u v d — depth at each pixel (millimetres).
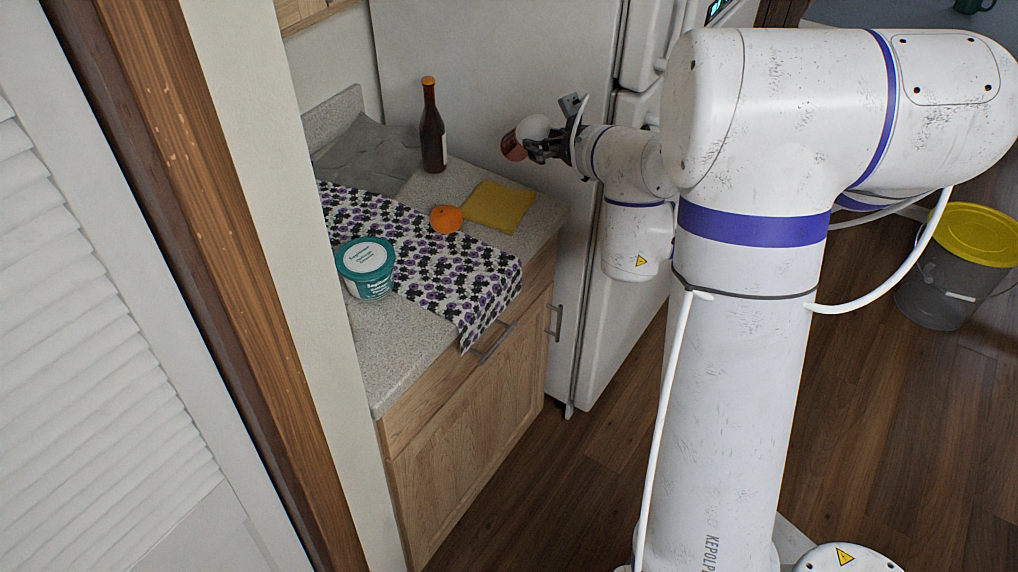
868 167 541
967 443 2138
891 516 1959
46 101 507
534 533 1900
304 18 1051
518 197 1506
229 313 703
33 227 547
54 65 501
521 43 1373
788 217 545
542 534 1899
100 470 698
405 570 1502
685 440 647
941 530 1932
